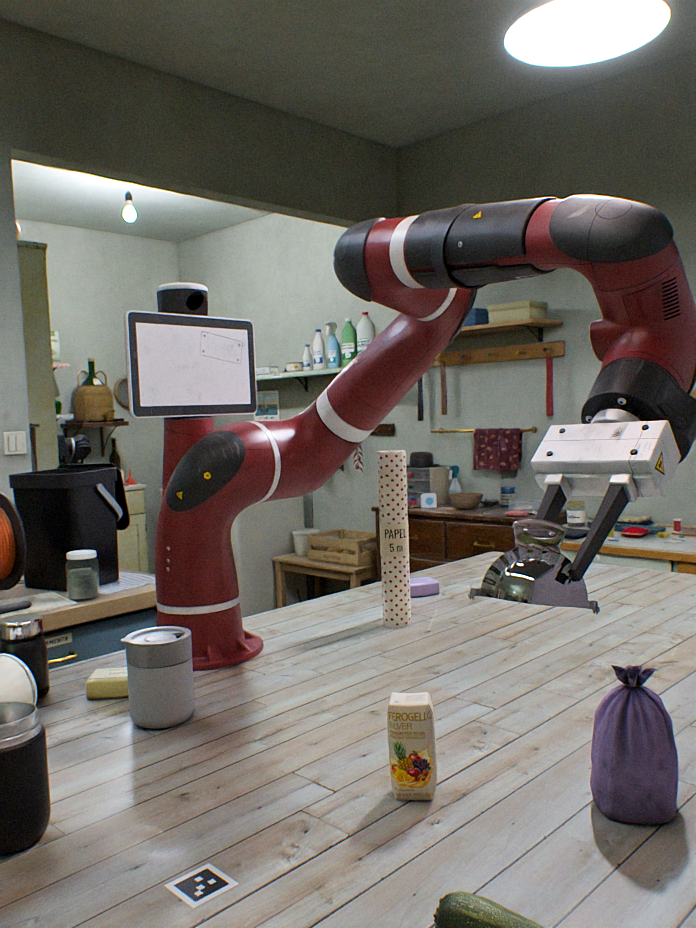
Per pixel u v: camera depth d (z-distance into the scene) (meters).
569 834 0.729
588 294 3.688
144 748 0.955
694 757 0.876
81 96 3.046
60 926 0.624
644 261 0.740
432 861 0.694
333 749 0.932
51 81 2.959
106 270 5.455
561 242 0.773
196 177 3.437
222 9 2.818
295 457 1.293
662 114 3.394
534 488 3.965
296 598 5.014
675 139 3.365
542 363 3.880
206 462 1.207
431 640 1.355
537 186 3.824
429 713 0.793
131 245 5.589
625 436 0.710
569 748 0.911
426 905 0.633
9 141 2.851
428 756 0.795
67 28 2.913
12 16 2.812
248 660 1.282
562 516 3.786
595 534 0.657
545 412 3.890
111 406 5.219
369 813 0.781
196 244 5.711
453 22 2.977
